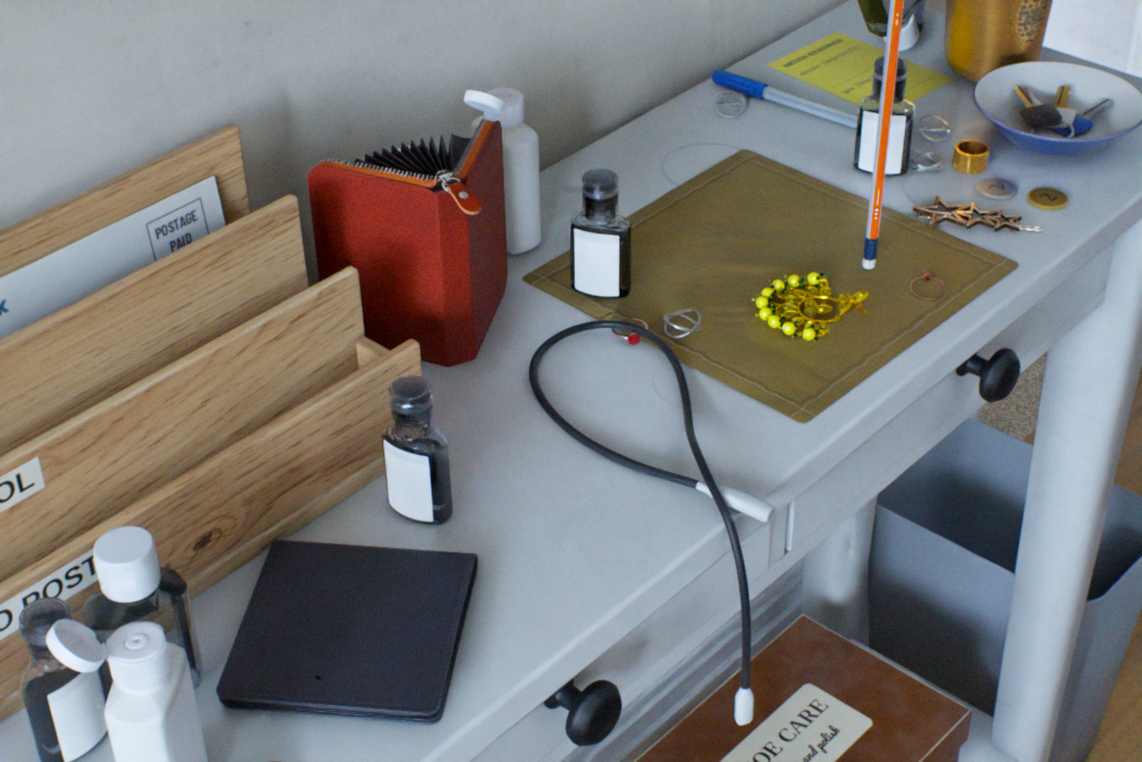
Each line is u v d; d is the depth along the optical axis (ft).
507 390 3.135
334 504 2.884
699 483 2.887
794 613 5.601
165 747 2.229
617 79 3.942
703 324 3.281
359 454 2.882
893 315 3.296
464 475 2.950
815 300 3.337
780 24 4.342
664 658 3.155
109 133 2.965
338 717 2.524
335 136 3.360
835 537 5.105
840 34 4.243
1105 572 5.608
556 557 2.785
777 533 3.296
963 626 5.406
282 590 2.681
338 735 2.497
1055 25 8.185
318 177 3.072
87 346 2.726
